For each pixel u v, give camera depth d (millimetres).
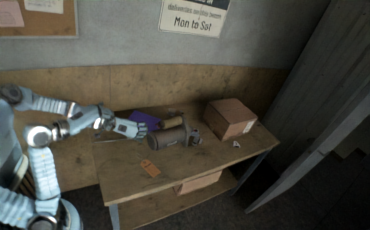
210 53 1240
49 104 771
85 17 753
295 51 1696
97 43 860
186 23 1003
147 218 1306
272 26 1320
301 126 1901
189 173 932
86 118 532
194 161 1002
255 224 1653
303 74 1787
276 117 2177
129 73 1055
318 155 1343
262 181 2109
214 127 1206
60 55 809
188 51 1149
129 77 1073
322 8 1438
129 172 858
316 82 1685
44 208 470
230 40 1237
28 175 733
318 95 1688
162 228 1469
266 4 1150
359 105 857
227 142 1186
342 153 2709
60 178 1357
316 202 2000
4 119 543
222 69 1387
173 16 940
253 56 1461
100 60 927
